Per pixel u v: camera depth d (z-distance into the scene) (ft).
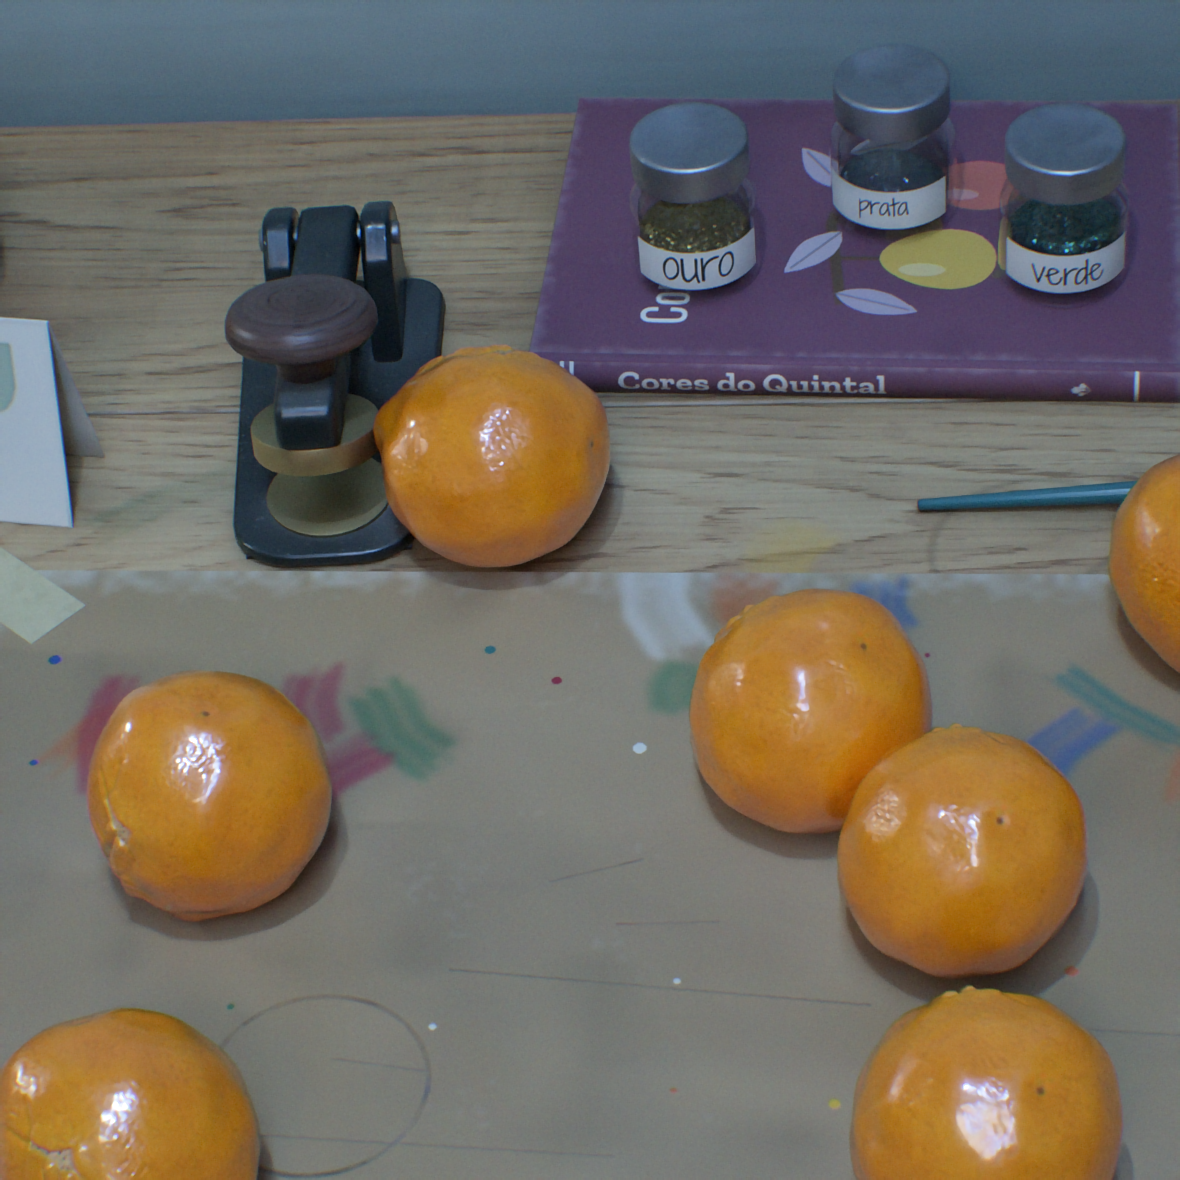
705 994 3.052
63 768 3.311
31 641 3.442
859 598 3.106
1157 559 3.170
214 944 3.136
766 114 3.917
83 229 3.933
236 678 3.096
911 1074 2.722
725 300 3.681
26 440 3.514
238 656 3.405
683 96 4.068
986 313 3.634
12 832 3.255
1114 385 3.559
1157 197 3.756
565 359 3.631
